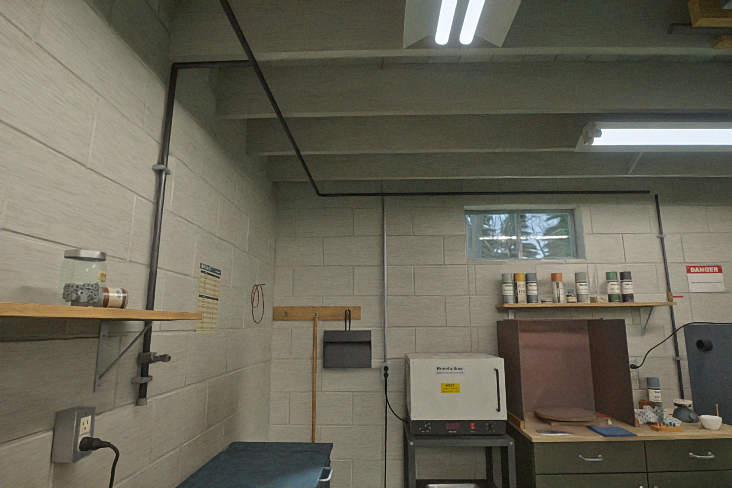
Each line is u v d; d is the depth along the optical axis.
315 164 2.568
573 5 1.355
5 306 0.526
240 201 2.082
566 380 2.503
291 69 1.793
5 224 0.756
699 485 1.863
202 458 1.596
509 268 2.677
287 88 1.776
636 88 1.728
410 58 1.749
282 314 2.646
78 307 0.660
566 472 1.895
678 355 2.508
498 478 2.439
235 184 2.011
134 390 1.162
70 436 0.861
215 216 1.763
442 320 2.627
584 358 2.524
